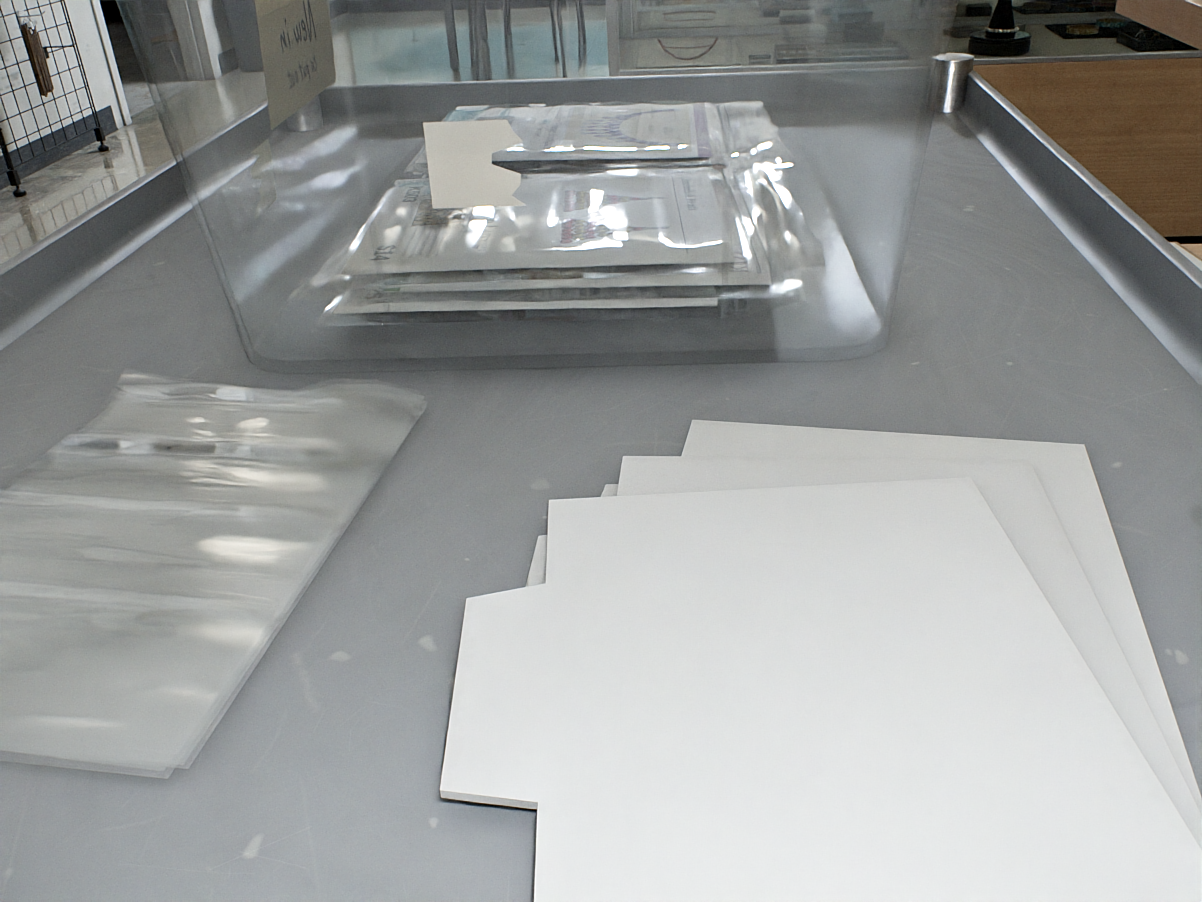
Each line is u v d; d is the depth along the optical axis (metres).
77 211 3.455
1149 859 0.173
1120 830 0.178
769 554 0.250
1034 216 0.467
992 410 0.317
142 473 0.306
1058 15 2.793
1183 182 2.463
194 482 0.288
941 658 0.216
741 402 0.329
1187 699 0.211
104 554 0.261
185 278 0.449
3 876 0.187
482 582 0.255
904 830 0.180
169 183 0.528
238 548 0.273
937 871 0.172
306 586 0.257
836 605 0.232
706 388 0.338
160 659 0.225
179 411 0.332
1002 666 0.213
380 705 0.220
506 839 0.189
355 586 0.256
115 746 0.207
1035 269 0.413
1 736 0.218
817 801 0.186
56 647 0.233
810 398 0.329
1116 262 0.403
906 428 0.310
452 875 0.183
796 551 0.250
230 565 0.259
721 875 0.174
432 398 0.341
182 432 0.316
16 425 0.338
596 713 0.207
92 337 0.398
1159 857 0.173
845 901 0.168
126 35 6.873
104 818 0.198
